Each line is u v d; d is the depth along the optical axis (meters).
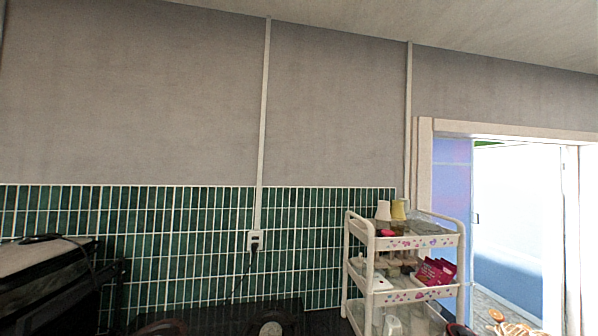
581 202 1.287
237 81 0.823
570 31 0.886
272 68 0.853
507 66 1.114
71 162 0.701
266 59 0.828
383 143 0.945
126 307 0.712
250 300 0.795
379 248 0.621
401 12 0.805
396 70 0.973
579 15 0.796
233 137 0.812
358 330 0.672
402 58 0.982
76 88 0.712
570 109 1.199
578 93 1.218
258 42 0.846
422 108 0.994
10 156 0.669
